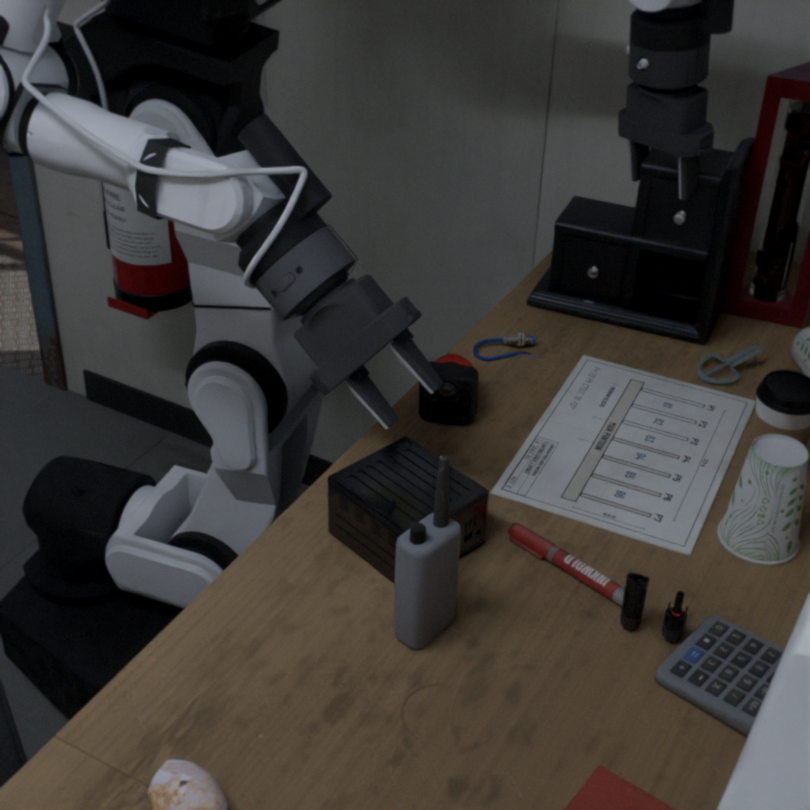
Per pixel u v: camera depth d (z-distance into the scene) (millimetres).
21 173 2418
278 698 1038
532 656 1086
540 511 1251
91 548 1860
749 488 1170
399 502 1152
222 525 1766
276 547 1194
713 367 1484
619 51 1696
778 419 1251
